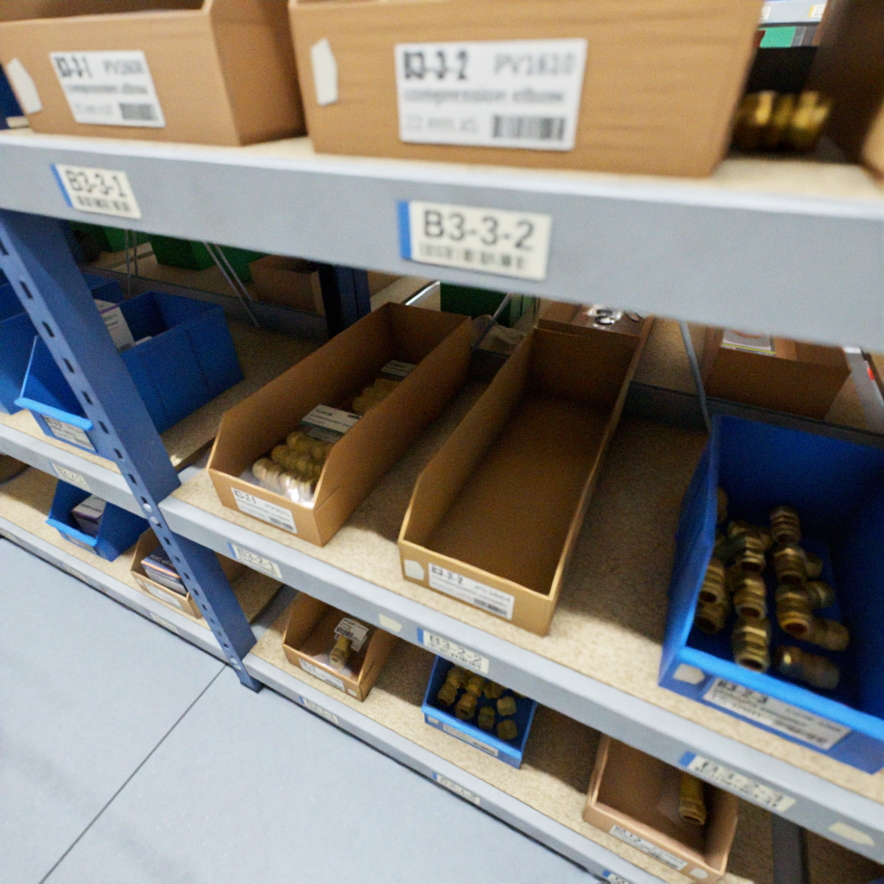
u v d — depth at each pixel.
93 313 0.466
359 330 0.739
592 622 0.458
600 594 0.481
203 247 1.231
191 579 0.688
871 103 0.224
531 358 0.738
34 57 0.316
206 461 0.667
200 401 0.747
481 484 0.602
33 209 0.360
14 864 0.711
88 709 0.879
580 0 0.183
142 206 0.308
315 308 0.934
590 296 0.215
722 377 0.675
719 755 0.371
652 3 0.175
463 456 0.563
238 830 0.738
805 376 0.629
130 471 0.561
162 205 0.299
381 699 0.771
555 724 0.739
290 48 0.301
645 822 0.641
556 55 0.195
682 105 0.187
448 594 0.475
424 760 0.704
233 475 0.582
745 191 0.186
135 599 0.920
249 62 0.276
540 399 0.750
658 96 0.188
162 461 0.579
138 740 0.838
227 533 0.550
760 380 0.655
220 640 0.803
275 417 0.622
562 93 0.201
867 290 0.172
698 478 0.507
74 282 0.445
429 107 0.226
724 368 0.667
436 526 0.542
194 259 1.221
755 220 0.174
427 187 0.220
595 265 0.207
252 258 1.123
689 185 0.193
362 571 0.506
